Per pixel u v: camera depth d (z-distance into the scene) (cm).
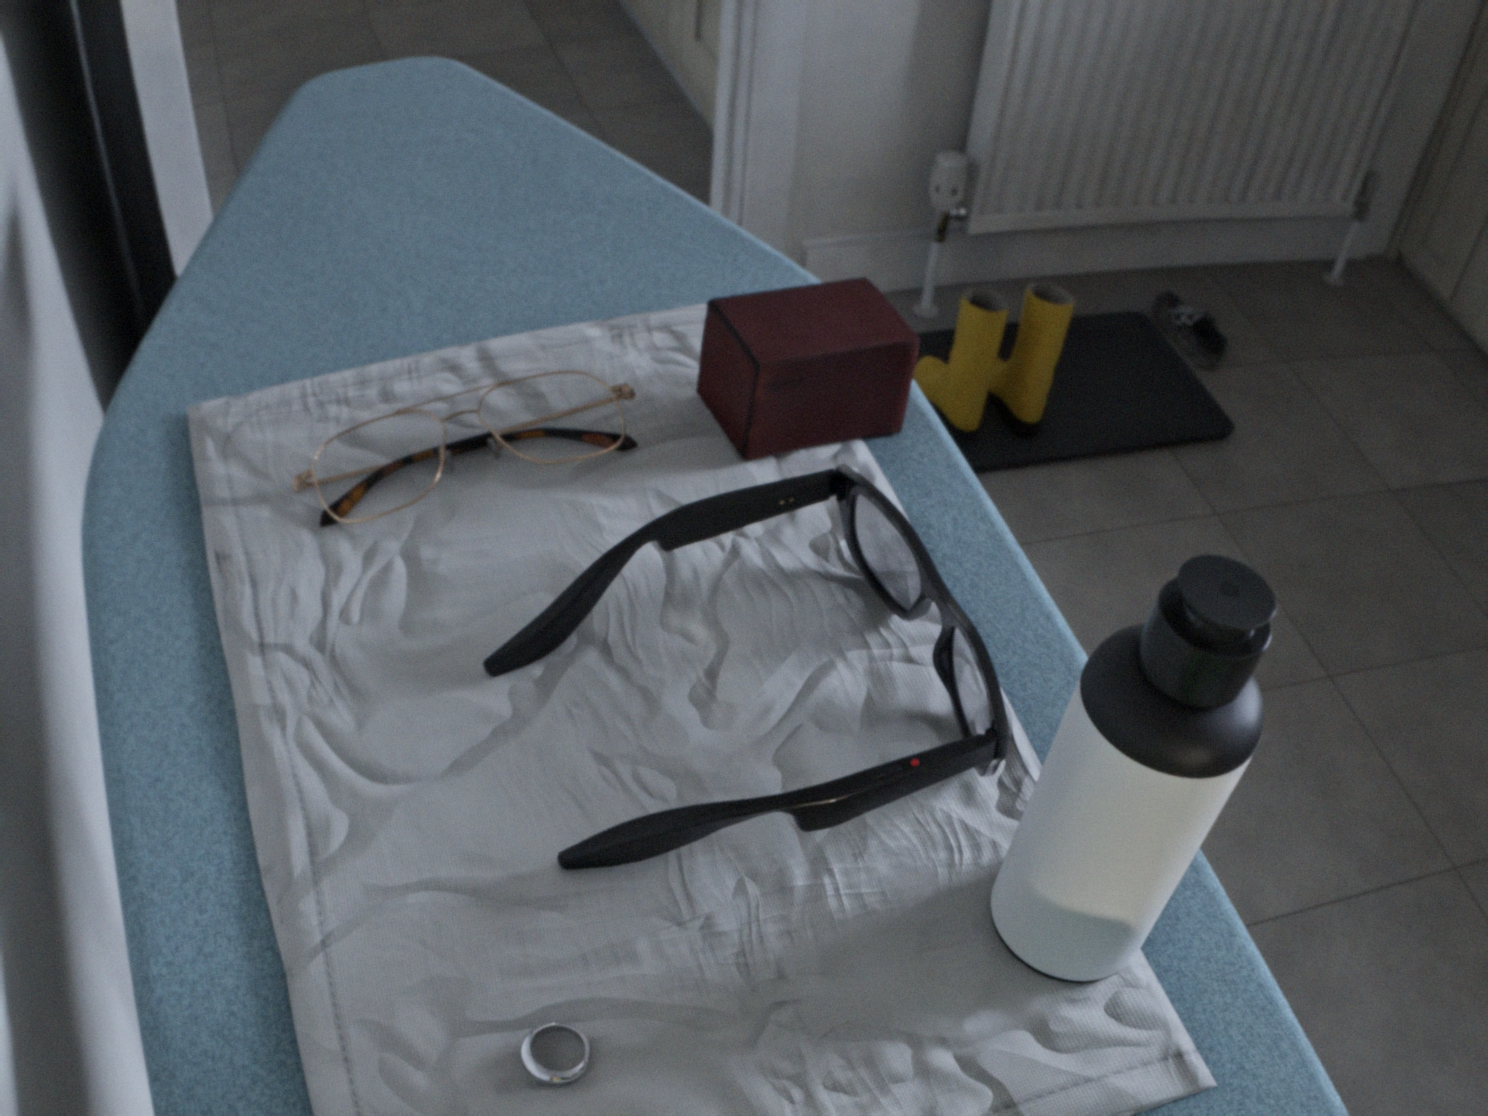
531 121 73.6
